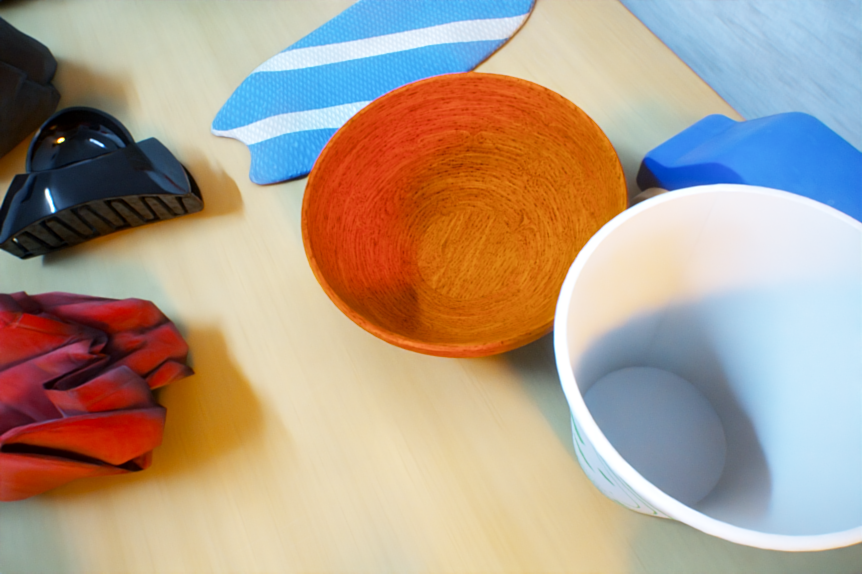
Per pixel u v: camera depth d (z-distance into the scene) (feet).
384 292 0.795
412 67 1.030
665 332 0.668
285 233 0.933
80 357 0.688
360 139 0.810
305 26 1.131
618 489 0.535
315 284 0.887
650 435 0.716
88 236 0.966
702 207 0.480
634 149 0.917
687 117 0.929
